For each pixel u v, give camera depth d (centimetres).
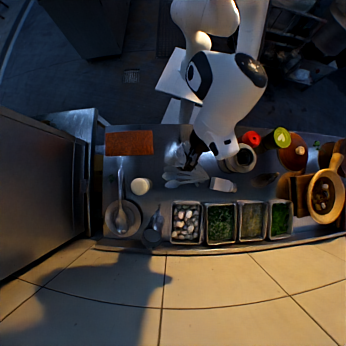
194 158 38.1
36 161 31.9
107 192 53.7
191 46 48.7
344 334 11.7
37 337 13.6
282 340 14.3
